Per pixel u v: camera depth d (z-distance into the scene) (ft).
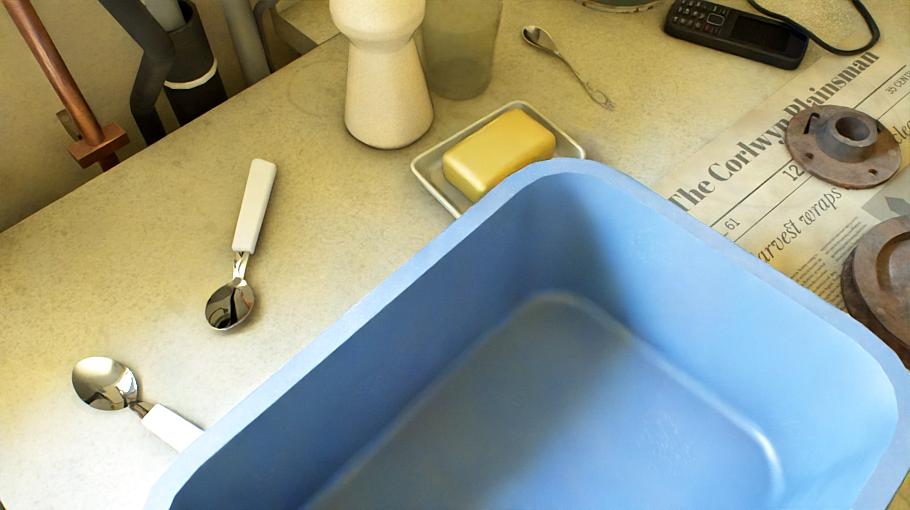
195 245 1.784
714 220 1.819
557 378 1.582
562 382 1.577
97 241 1.789
